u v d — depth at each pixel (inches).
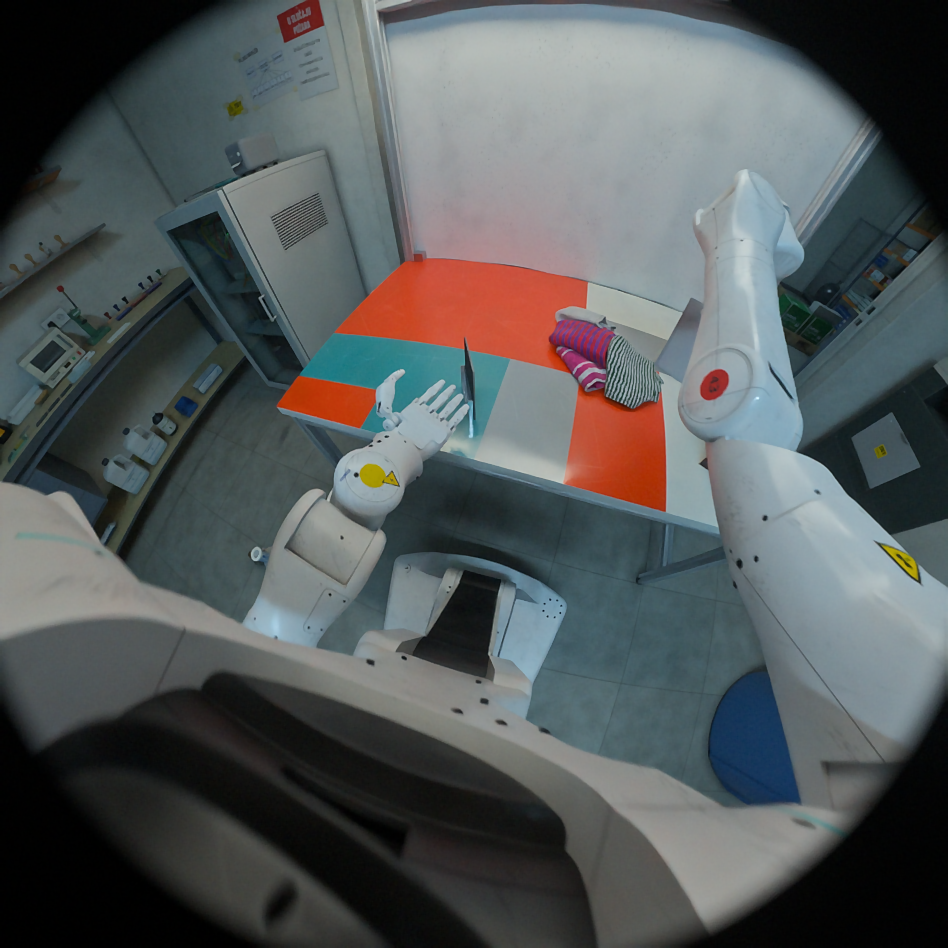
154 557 46.62
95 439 42.71
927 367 19.56
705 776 26.51
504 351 27.84
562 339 25.91
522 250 34.66
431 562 34.56
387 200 38.55
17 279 19.06
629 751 30.99
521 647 28.91
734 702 29.68
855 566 2.62
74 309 27.76
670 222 23.72
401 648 11.68
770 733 20.61
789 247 7.53
